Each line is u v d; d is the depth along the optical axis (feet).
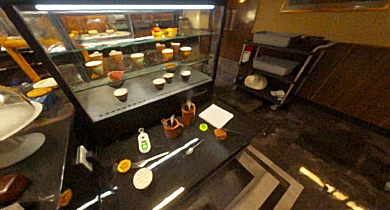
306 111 5.947
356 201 3.131
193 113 2.353
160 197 1.554
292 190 3.356
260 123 5.388
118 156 2.021
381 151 4.200
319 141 4.579
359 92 4.810
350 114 5.199
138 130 2.464
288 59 6.312
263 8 6.488
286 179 3.578
